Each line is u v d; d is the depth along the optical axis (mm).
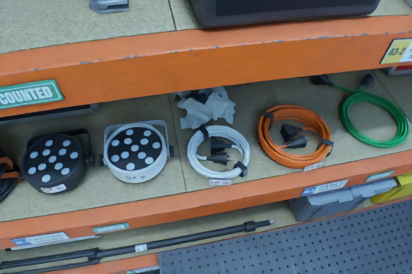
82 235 841
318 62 483
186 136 986
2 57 395
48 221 794
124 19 454
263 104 1084
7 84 387
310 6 431
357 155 960
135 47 411
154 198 850
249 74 473
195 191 867
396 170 965
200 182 885
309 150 966
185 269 838
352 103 1092
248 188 878
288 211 1402
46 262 1165
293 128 969
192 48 413
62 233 796
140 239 1301
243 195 864
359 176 928
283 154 896
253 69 466
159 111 1049
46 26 441
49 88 405
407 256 867
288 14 435
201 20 418
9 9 473
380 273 837
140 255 1260
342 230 918
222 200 852
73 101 439
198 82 464
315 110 1075
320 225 927
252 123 1028
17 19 453
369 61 505
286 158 881
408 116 1074
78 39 421
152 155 838
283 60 463
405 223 934
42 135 899
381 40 470
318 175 910
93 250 1207
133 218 815
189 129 1004
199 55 422
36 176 784
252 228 1306
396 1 528
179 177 893
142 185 873
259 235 904
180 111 1051
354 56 488
